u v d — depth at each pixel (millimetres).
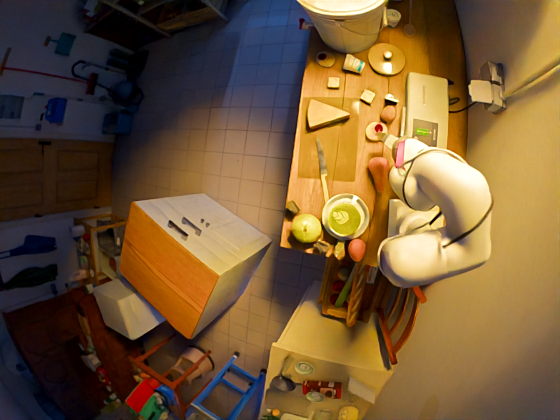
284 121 1726
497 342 272
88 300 1949
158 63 2102
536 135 256
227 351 2184
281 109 1722
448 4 526
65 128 1710
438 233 283
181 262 1192
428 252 273
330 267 1269
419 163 353
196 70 1940
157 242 1241
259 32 1700
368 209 751
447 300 584
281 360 975
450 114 619
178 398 1582
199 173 2023
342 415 836
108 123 2249
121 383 2147
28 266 1407
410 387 574
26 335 1037
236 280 1511
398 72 642
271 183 1812
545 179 234
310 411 966
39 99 1279
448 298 582
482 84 387
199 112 1965
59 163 1741
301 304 1390
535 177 267
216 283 1157
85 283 2041
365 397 770
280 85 1702
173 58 2025
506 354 227
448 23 550
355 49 668
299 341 1029
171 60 2036
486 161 487
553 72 158
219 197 1978
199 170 2020
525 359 169
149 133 2203
